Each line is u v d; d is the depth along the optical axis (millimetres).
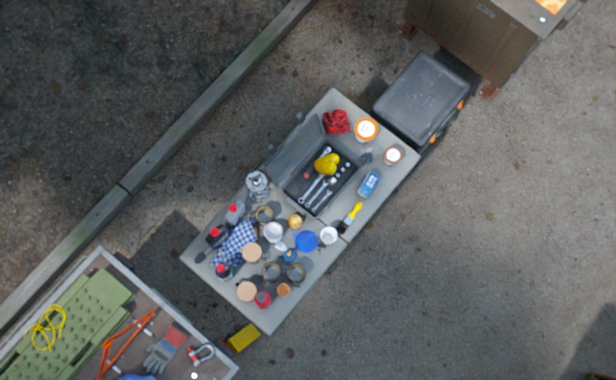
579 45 4606
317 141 3556
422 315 4156
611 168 4397
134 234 4257
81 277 3488
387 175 3591
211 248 3486
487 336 4130
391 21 4634
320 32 4608
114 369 3460
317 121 3436
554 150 4423
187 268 4209
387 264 4229
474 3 3758
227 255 3451
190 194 4324
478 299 4183
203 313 4144
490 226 4295
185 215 4290
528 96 4512
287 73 4533
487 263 4238
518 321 4154
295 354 4091
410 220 4299
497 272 4225
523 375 4076
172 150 4322
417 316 4154
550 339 4130
